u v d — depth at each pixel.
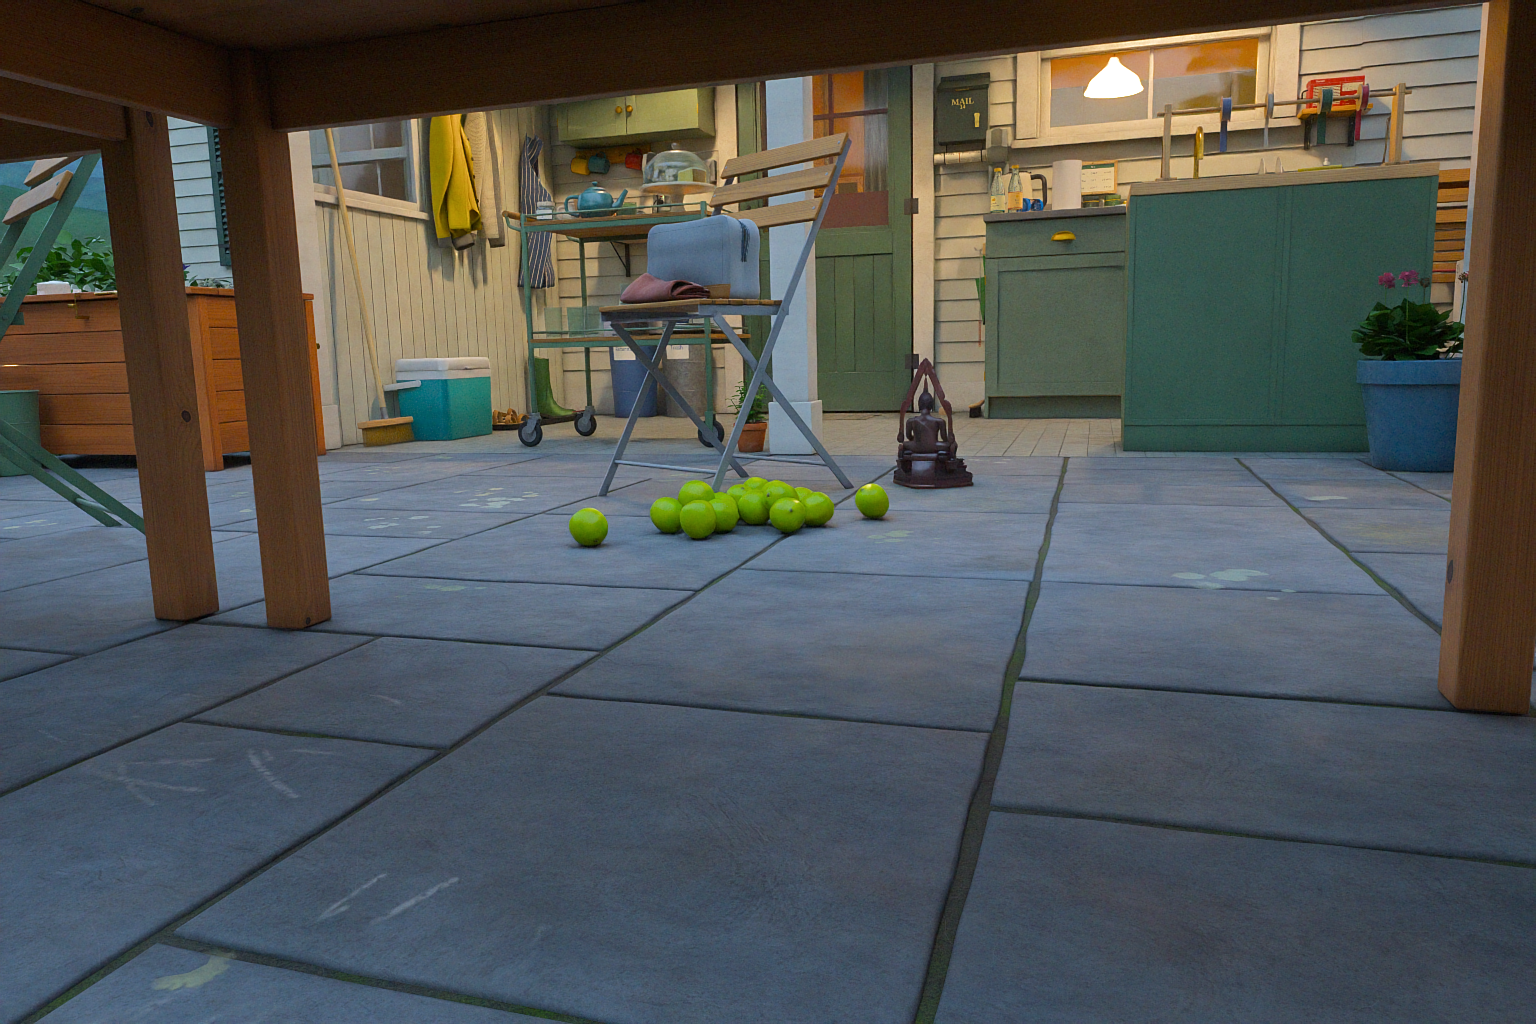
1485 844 0.703
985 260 4.641
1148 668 1.096
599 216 3.785
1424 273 2.915
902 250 5.210
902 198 5.172
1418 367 2.499
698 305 2.197
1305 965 0.573
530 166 5.355
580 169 5.601
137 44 1.128
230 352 3.401
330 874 0.704
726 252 2.287
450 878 0.695
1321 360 3.025
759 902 0.654
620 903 0.658
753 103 5.326
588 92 1.145
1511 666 0.932
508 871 0.702
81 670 1.194
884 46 1.042
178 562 1.391
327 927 0.638
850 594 1.461
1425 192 2.885
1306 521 1.962
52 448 3.548
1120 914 0.629
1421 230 2.901
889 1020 0.537
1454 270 4.347
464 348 4.987
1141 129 4.913
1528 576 0.918
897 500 2.336
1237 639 1.194
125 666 1.206
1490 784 0.795
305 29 1.178
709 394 3.680
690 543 1.877
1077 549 1.730
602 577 1.612
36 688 1.130
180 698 1.084
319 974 0.597
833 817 0.769
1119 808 0.772
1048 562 1.639
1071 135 5.010
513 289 5.394
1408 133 4.511
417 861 0.720
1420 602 1.334
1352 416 3.023
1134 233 3.124
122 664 1.214
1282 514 2.017
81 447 3.508
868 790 0.814
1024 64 4.921
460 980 0.581
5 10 0.991
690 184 3.663
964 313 5.197
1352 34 4.521
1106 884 0.665
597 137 5.383
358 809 0.815
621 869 0.701
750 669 1.130
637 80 1.126
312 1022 0.546
